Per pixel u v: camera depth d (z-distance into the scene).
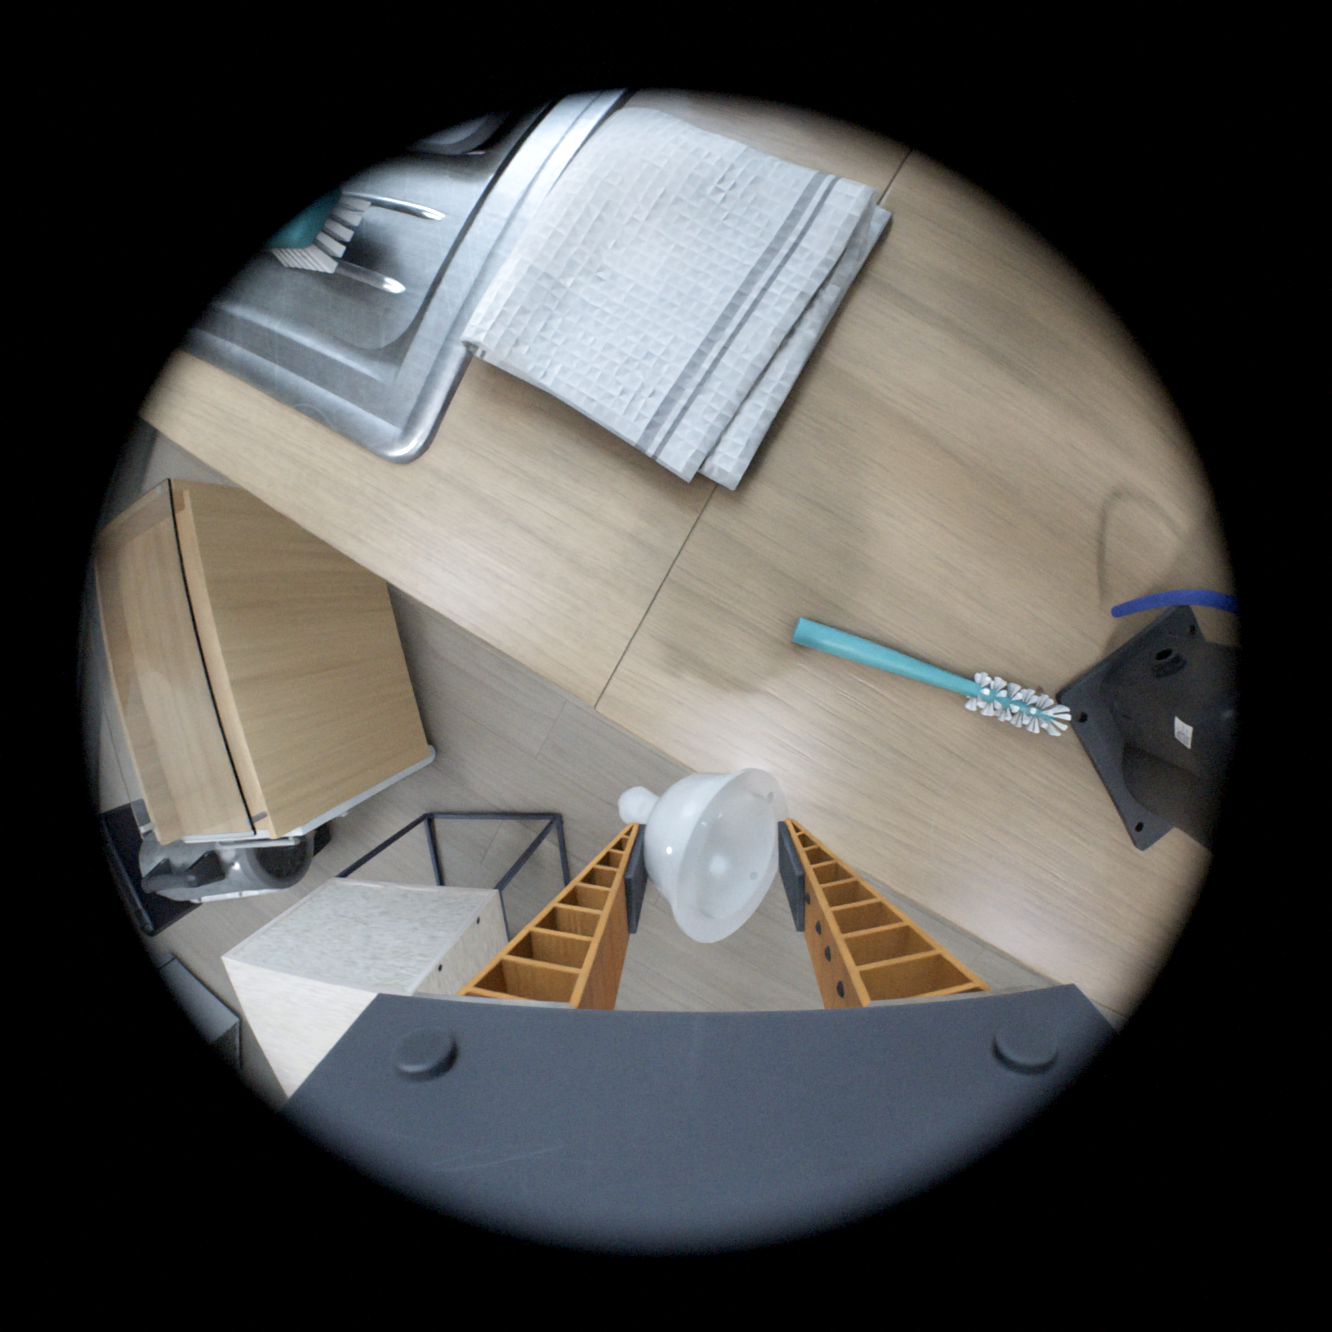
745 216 0.201
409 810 1.367
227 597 0.785
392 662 1.185
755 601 0.238
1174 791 0.178
